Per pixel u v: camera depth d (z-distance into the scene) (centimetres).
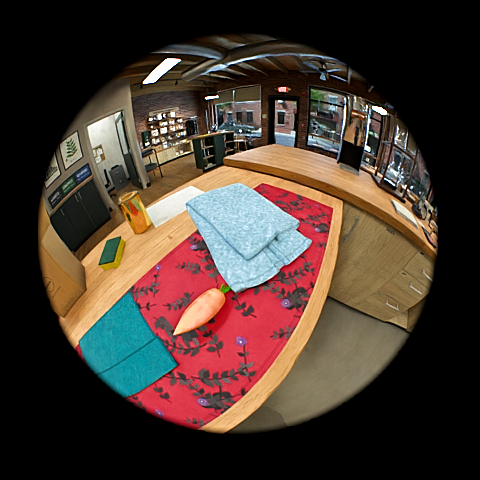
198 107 430.3
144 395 7.7
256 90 291.4
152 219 43.4
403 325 39.4
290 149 98.3
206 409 8.5
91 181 137.4
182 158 467.1
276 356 16.1
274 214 37.9
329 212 42.3
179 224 40.6
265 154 80.0
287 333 18.9
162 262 30.6
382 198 43.8
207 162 323.2
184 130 452.5
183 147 493.9
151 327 19.3
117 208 232.4
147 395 8.0
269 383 12.5
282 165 62.9
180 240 35.7
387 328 54.8
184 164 393.0
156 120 320.6
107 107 100.2
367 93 98.0
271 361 15.5
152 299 23.6
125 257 31.6
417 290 25.2
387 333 50.9
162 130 364.6
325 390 38.3
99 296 21.7
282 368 14.3
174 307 22.9
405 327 36.0
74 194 113.3
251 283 25.0
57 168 68.3
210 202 42.8
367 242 49.9
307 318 20.3
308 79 178.6
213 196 44.7
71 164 98.3
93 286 23.3
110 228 182.6
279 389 49.5
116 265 28.5
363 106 33.9
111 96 88.3
